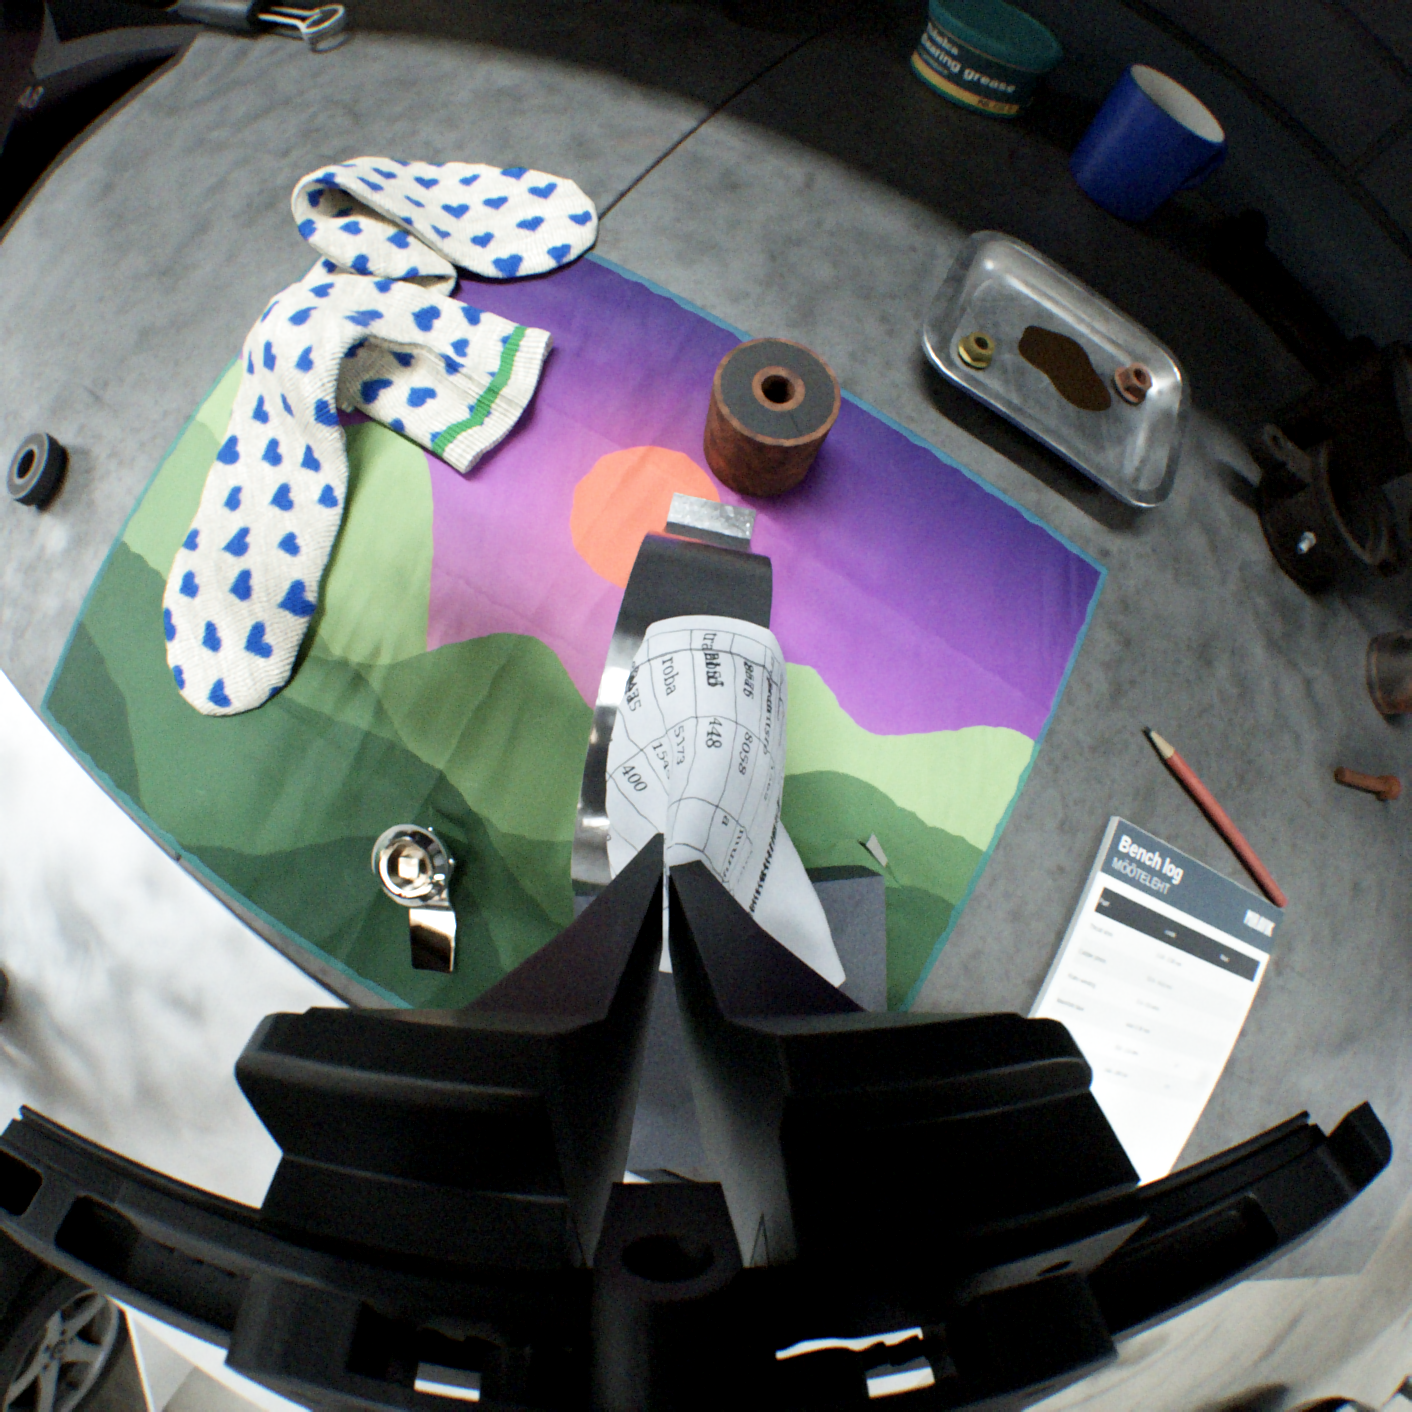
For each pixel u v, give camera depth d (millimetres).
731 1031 63
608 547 246
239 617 215
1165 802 264
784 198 277
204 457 230
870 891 213
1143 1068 245
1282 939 267
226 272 241
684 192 271
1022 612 264
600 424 251
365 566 234
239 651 217
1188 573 280
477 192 252
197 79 252
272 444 226
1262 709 278
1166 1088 245
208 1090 230
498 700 235
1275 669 282
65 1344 486
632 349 257
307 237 210
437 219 239
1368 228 248
